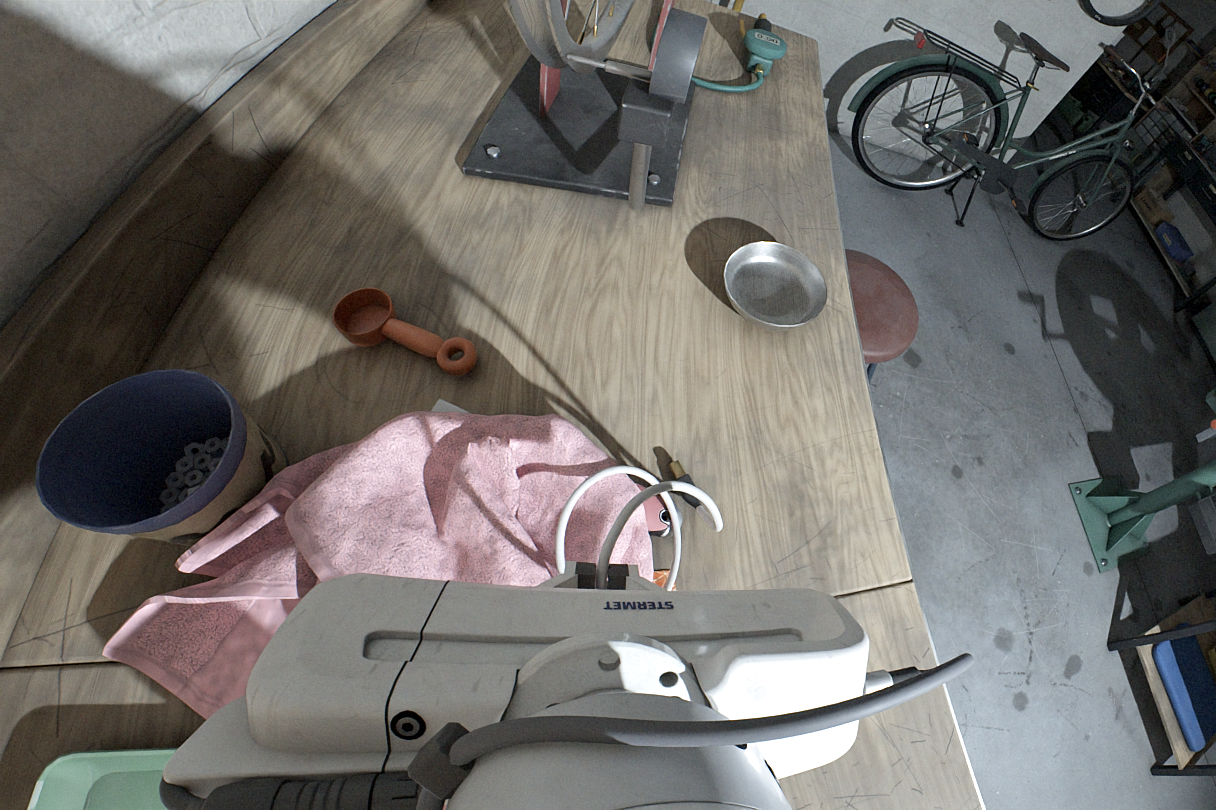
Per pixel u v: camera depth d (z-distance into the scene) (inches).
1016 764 45.61
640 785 2.25
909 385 67.35
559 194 14.37
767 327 17.03
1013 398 79.30
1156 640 57.07
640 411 13.20
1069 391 89.89
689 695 4.57
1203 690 59.46
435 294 10.01
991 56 84.21
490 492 8.01
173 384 3.52
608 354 13.30
